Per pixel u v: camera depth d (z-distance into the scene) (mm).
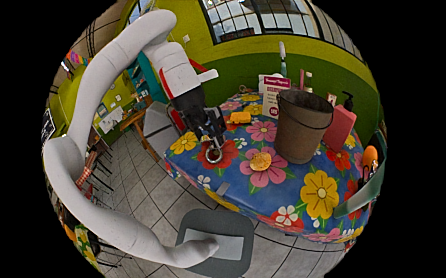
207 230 468
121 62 79
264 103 365
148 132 845
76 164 59
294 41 300
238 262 279
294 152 188
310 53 286
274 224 162
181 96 167
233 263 280
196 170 273
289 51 386
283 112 175
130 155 1911
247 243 359
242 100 559
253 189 196
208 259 321
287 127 177
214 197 274
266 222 186
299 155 183
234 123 396
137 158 1733
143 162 1583
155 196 1029
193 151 334
